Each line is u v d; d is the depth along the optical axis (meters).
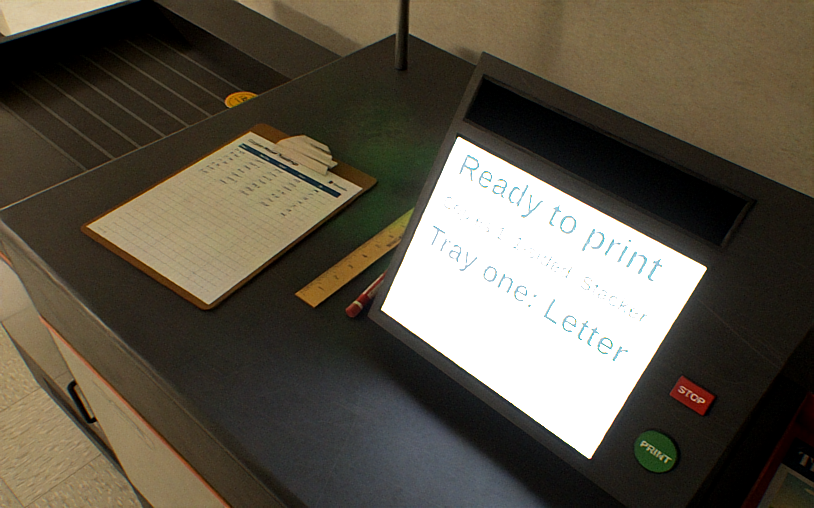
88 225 0.856
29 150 1.090
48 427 1.815
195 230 0.862
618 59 1.120
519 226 0.633
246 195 0.916
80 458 1.758
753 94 1.007
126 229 0.855
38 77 1.350
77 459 1.756
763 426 0.996
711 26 0.996
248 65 1.369
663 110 1.114
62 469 1.735
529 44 1.220
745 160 1.068
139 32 1.504
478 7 1.252
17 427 1.810
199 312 0.772
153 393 0.759
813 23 0.909
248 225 0.874
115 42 1.466
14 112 1.262
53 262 0.813
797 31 0.926
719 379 0.552
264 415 0.682
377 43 1.247
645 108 1.134
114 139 1.225
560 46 1.180
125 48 1.452
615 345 0.594
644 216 0.574
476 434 0.681
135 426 0.957
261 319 0.770
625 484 0.599
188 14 1.450
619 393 0.595
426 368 0.735
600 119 0.588
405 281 0.704
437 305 0.686
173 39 1.492
